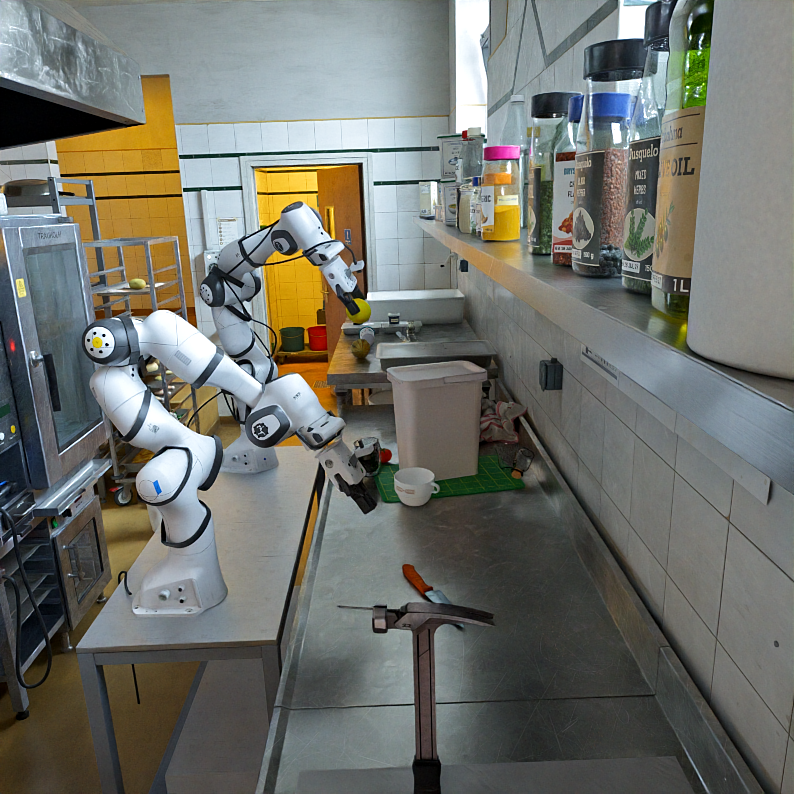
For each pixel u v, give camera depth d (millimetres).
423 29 5004
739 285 303
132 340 1510
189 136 5168
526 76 2334
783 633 882
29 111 2627
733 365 312
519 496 2066
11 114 2629
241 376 1639
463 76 4588
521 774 1066
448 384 2091
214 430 5577
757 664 949
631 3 1404
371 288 5494
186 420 4852
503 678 1283
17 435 2424
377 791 1044
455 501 2046
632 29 1417
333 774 1078
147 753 2324
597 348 494
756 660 952
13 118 2633
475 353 3057
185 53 5021
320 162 5229
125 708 2538
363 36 5010
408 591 1581
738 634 1000
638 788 1034
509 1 2593
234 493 2304
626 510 1471
